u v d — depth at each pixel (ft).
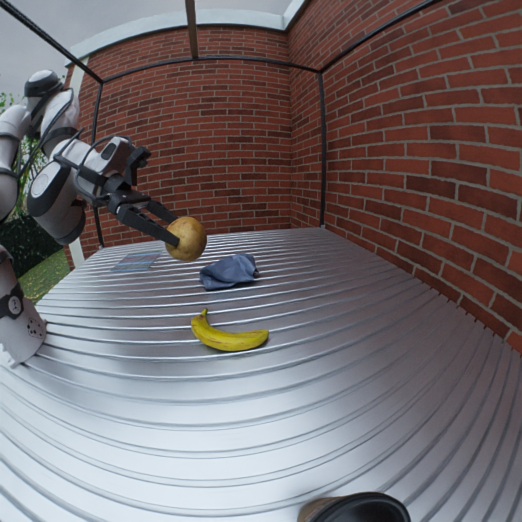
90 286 1.297
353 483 0.199
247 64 3.261
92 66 1.551
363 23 0.882
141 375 0.629
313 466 0.321
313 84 2.826
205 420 0.492
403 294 1.258
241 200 4.775
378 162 1.987
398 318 1.006
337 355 0.816
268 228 5.257
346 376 0.684
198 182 4.300
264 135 4.272
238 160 4.366
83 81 1.690
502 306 0.524
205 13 1.835
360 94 1.819
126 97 2.692
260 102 3.867
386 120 1.601
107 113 2.668
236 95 3.635
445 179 1.097
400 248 1.884
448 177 1.054
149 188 3.961
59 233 0.608
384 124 1.660
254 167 4.541
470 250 0.931
